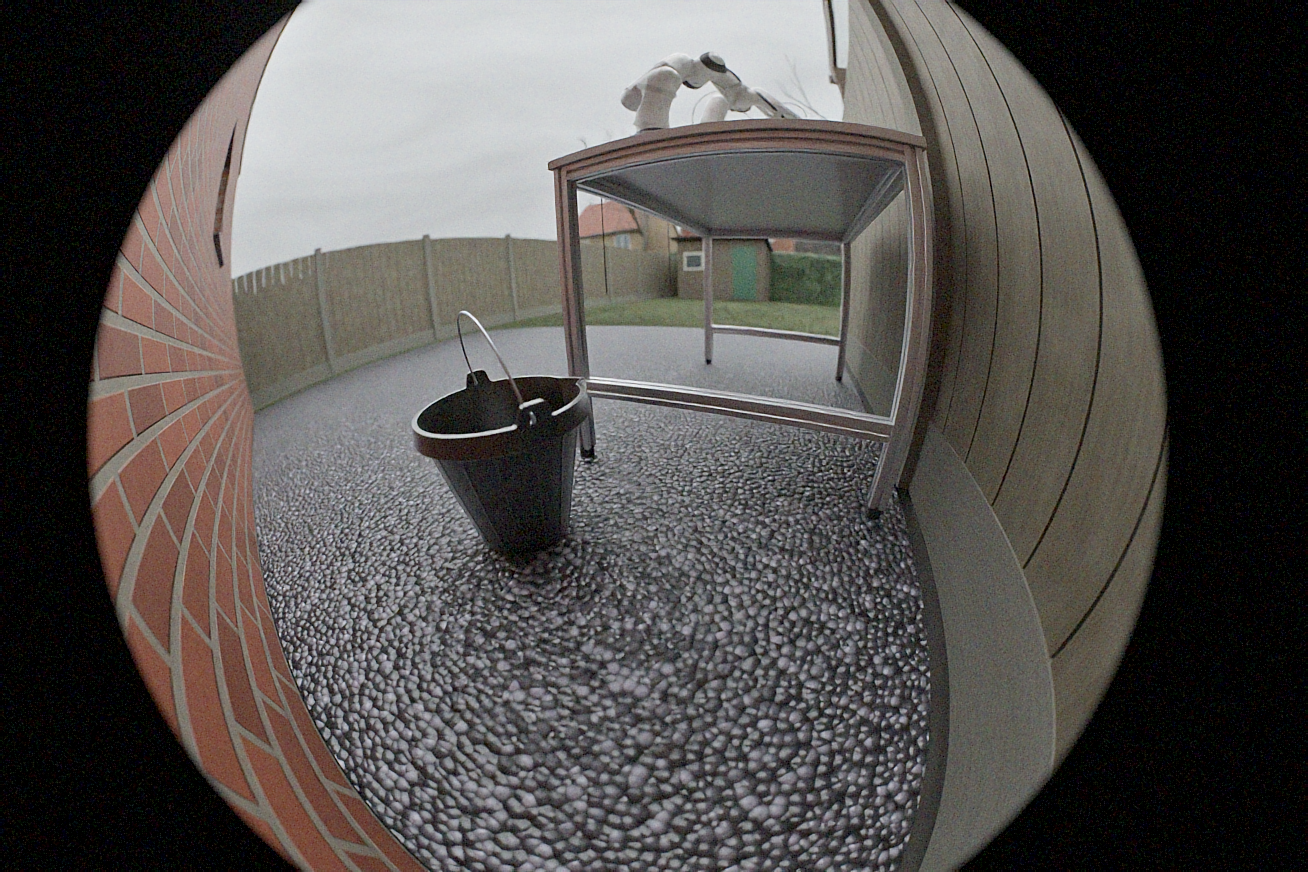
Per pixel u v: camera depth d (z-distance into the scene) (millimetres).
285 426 1540
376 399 1812
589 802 220
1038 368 191
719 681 367
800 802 183
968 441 402
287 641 322
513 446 447
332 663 325
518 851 146
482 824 171
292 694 213
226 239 879
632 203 921
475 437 429
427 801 179
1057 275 111
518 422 441
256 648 199
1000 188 168
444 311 4889
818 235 1348
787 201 891
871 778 174
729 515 697
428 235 4151
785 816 171
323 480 880
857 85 658
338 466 976
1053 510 145
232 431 716
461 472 475
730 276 10129
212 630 108
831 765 215
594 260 8258
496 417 714
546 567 587
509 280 5985
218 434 479
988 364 333
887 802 130
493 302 5778
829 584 488
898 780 151
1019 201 135
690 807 209
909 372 479
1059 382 146
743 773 240
